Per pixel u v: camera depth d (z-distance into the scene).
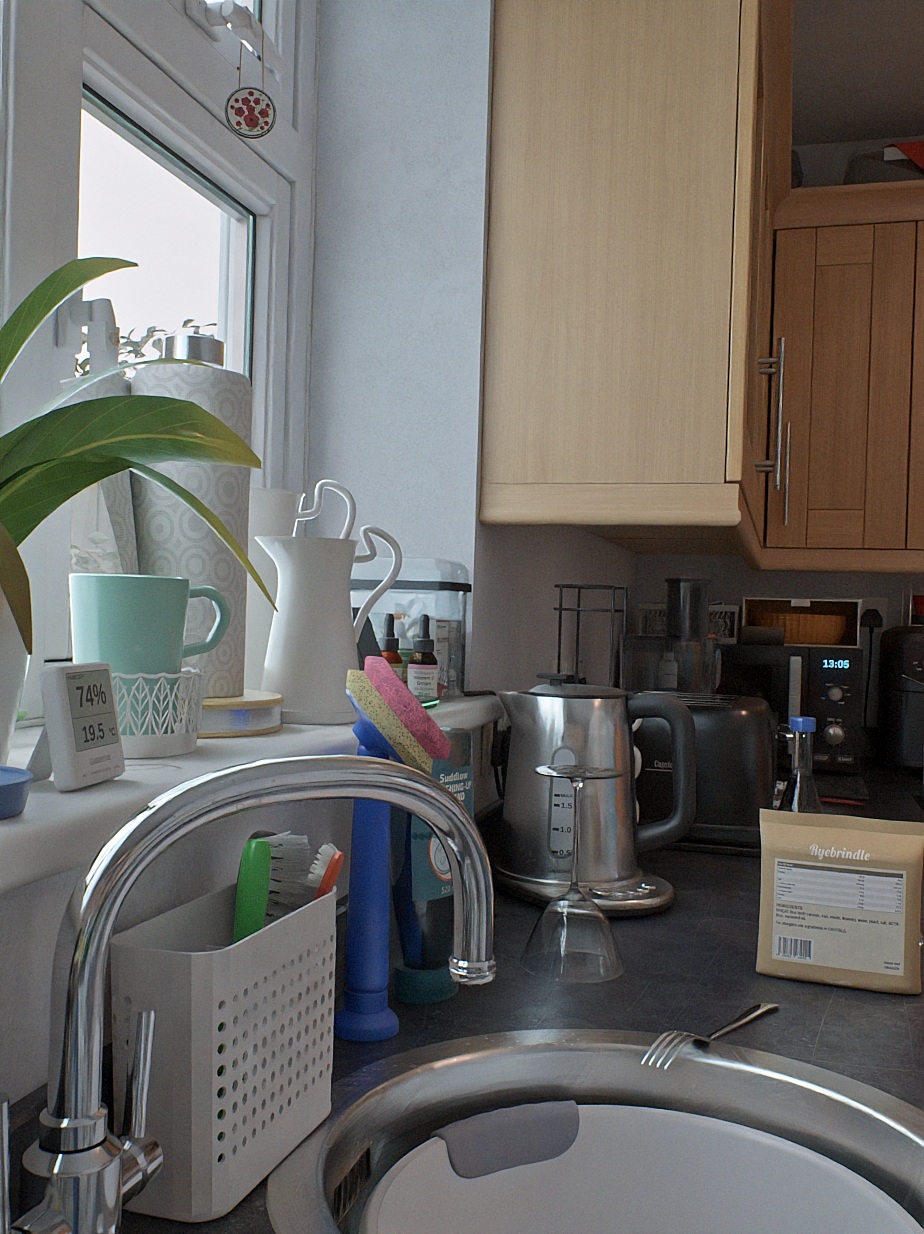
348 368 1.480
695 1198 0.833
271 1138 0.673
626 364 1.399
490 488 1.445
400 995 0.979
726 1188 0.825
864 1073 0.853
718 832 1.644
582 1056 0.888
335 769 0.605
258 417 1.404
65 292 0.679
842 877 1.047
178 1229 0.614
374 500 1.469
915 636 2.496
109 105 1.096
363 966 0.890
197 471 0.939
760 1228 0.807
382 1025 0.889
